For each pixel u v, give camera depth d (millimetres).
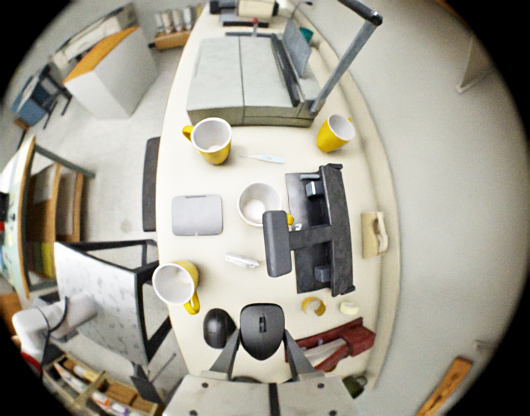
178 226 372
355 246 442
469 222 156
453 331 121
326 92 291
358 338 322
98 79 648
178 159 408
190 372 317
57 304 159
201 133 351
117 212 1157
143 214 1185
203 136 367
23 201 285
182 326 345
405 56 206
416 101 248
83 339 795
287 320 385
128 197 1192
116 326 301
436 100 184
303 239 263
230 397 65
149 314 1069
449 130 179
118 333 297
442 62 105
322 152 469
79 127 1165
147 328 1038
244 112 382
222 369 107
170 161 405
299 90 354
